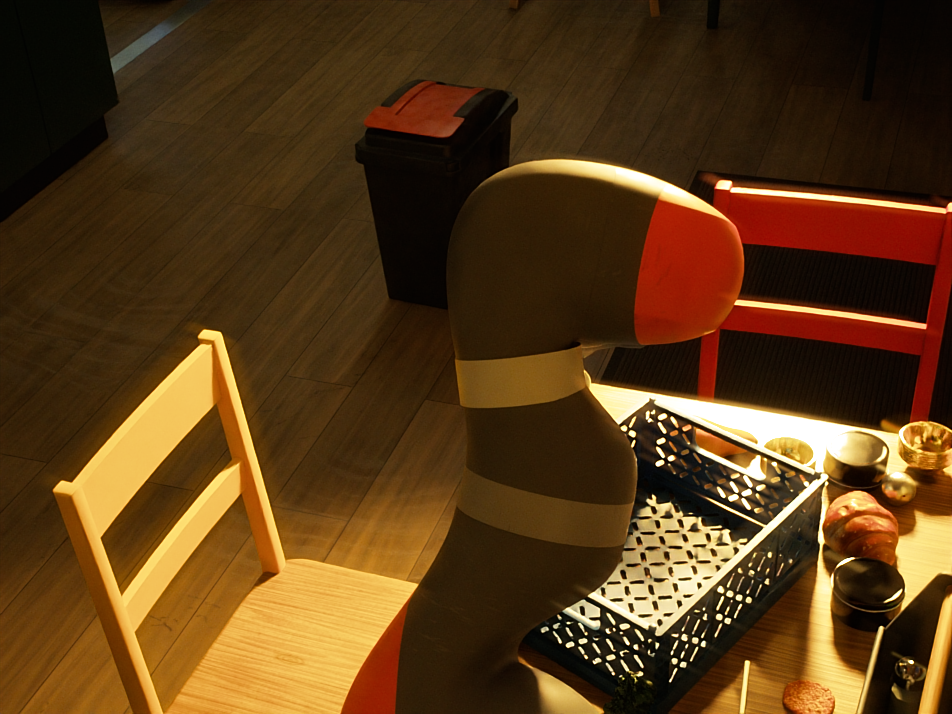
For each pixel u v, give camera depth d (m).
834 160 4.203
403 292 3.633
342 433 3.197
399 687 1.095
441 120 3.358
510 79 4.807
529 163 1.077
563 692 1.113
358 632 2.043
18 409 3.329
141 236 3.999
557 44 5.042
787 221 2.237
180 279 3.794
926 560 1.693
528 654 1.591
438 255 3.510
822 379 3.287
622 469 1.077
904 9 5.145
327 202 4.126
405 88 3.520
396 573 2.808
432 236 3.479
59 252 3.941
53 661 2.657
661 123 4.469
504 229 1.046
